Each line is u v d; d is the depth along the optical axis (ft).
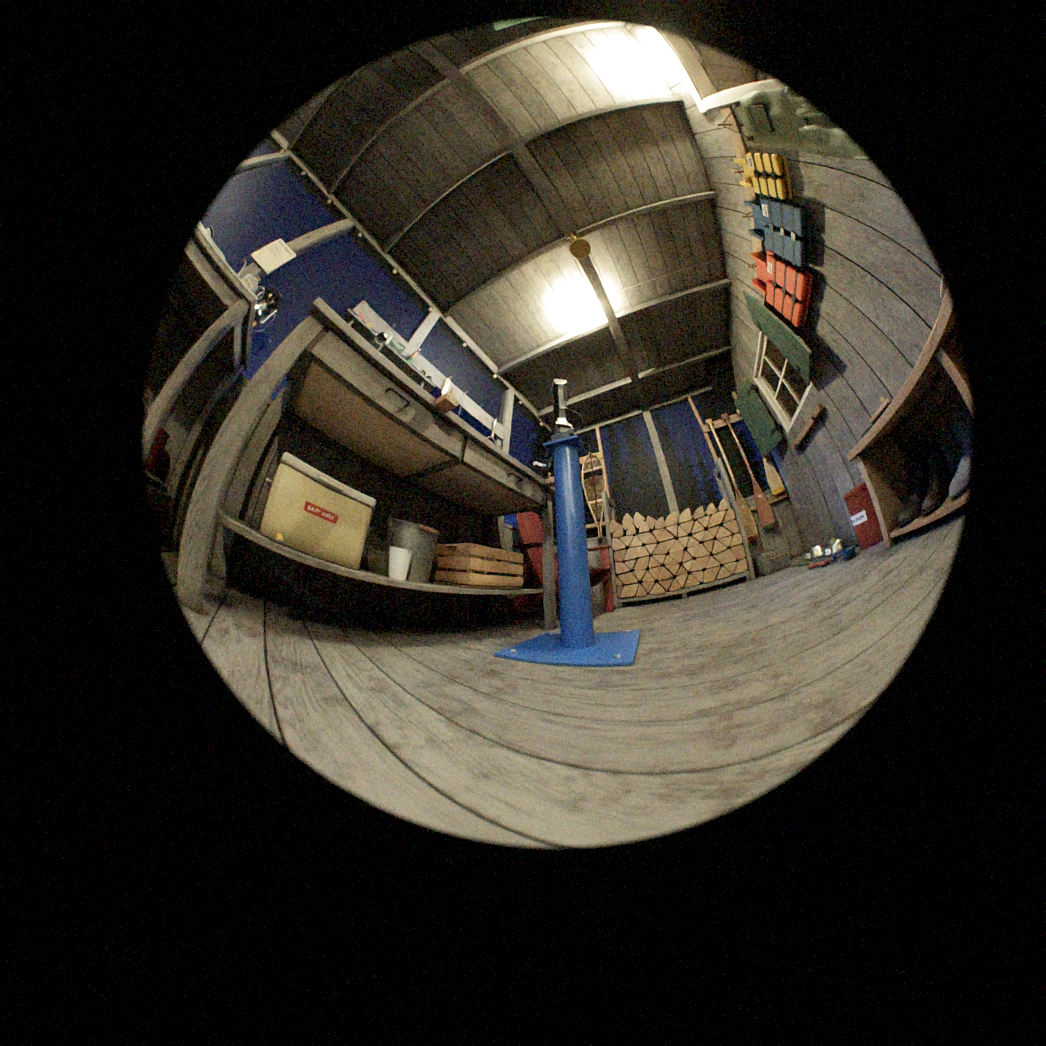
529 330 6.911
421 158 2.386
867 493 1.446
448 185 3.032
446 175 2.944
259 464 1.427
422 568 2.401
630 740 0.436
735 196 2.536
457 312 6.179
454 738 0.415
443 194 3.189
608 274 5.477
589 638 2.163
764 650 0.835
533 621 4.161
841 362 2.124
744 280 4.283
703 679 0.835
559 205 3.707
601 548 5.969
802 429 4.019
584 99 1.575
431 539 2.680
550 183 3.467
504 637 2.690
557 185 3.514
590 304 6.250
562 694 1.016
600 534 7.735
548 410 9.725
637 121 1.950
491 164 2.930
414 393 2.511
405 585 1.782
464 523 4.676
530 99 1.563
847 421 2.295
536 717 0.714
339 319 1.622
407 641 1.727
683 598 4.683
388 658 1.126
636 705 0.755
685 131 1.897
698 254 4.699
